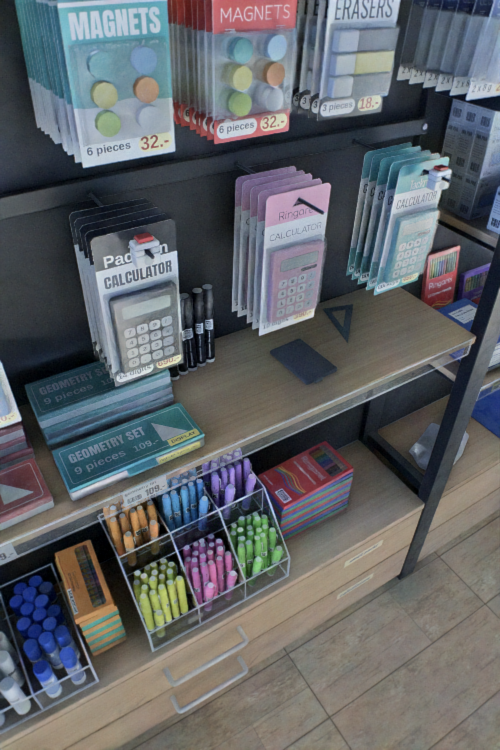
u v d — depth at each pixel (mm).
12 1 534
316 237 700
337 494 1170
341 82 551
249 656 1203
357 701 1222
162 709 1120
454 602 1407
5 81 571
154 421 753
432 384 1447
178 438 728
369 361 894
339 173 885
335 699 1226
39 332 760
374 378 861
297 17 548
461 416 1074
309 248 687
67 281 740
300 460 1165
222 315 923
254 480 1016
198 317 819
